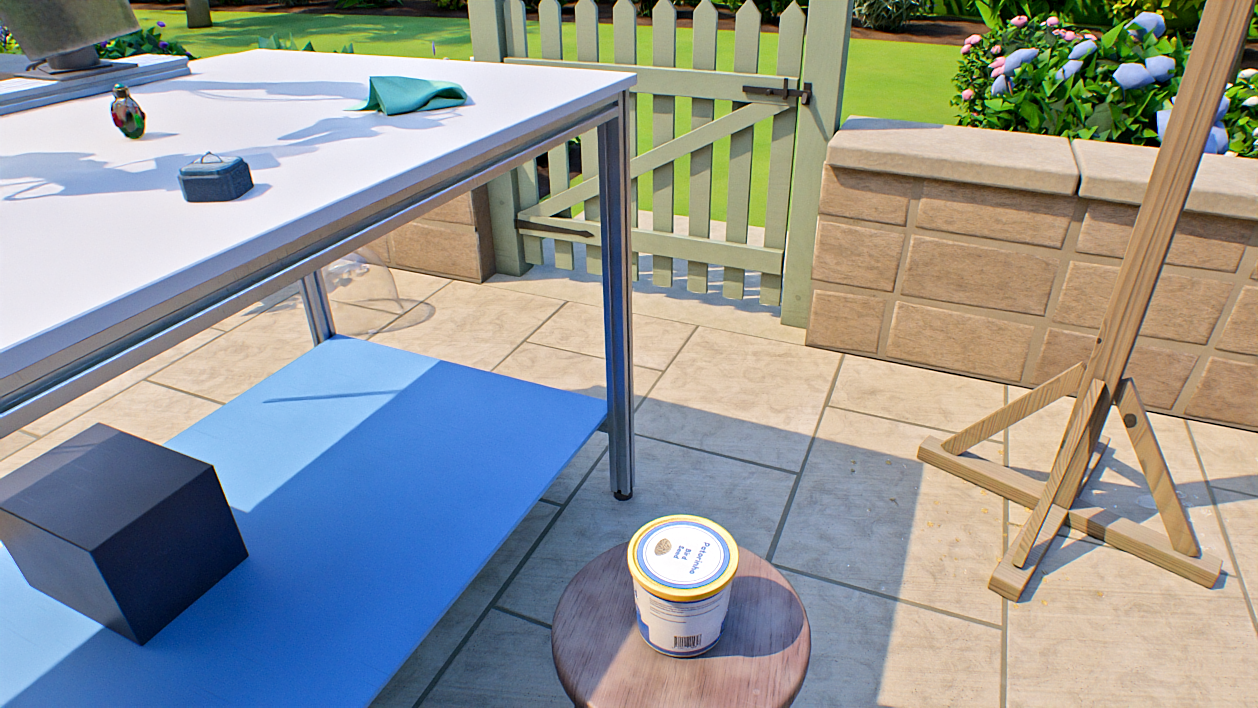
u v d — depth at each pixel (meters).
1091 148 1.913
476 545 1.235
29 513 1.010
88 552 0.951
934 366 2.144
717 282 2.646
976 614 1.395
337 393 1.623
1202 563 1.440
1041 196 1.815
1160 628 1.355
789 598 0.868
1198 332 1.823
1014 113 2.384
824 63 1.953
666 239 2.386
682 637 0.778
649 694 0.761
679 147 2.221
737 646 0.813
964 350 2.084
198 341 2.291
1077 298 1.899
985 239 1.920
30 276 0.554
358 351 1.779
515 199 2.549
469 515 1.297
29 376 0.485
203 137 0.907
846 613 1.401
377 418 1.544
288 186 0.734
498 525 1.276
